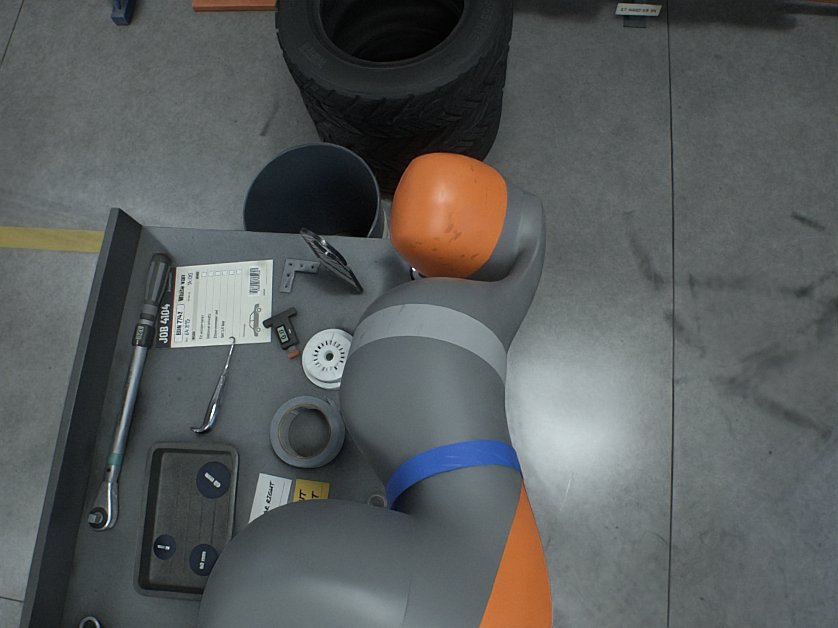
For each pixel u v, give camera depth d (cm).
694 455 174.6
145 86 227.3
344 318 103.1
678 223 192.7
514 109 208.7
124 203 215.0
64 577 95.3
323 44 151.7
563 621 167.0
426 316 47.3
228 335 104.3
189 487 98.2
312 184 171.3
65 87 231.5
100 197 216.8
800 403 175.1
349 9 178.4
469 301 49.3
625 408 180.0
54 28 240.1
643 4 204.8
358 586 33.4
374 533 36.4
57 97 230.7
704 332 183.2
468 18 149.4
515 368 186.3
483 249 59.0
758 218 190.4
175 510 97.3
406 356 45.2
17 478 193.2
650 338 184.4
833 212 188.5
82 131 225.2
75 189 218.8
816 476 169.5
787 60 203.5
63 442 94.2
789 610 161.6
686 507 171.3
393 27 194.8
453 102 152.6
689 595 165.3
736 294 185.1
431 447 42.5
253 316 104.7
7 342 206.0
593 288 190.1
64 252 212.6
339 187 174.5
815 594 161.8
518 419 182.4
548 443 179.8
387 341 46.4
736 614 162.8
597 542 171.4
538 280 59.4
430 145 170.0
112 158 220.5
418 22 195.7
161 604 94.2
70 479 95.8
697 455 174.5
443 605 34.2
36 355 203.6
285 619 32.7
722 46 207.3
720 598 164.3
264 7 228.7
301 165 161.3
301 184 169.1
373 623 32.7
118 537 97.5
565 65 211.2
